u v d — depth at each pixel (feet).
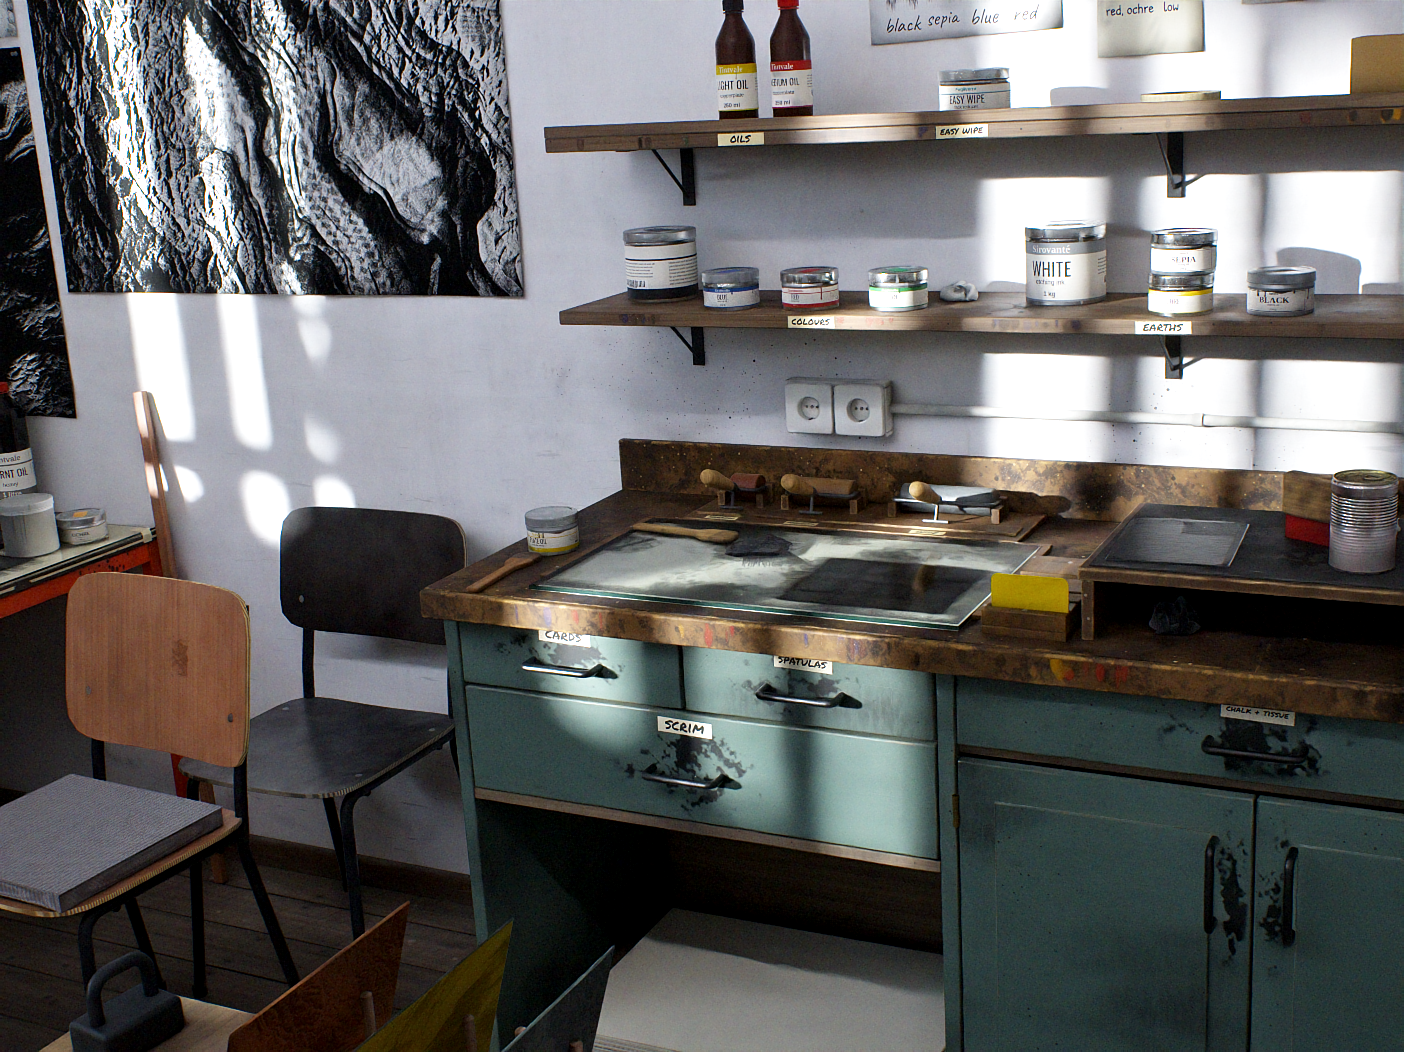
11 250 11.995
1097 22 8.382
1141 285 8.626
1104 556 7.209
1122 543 7.351
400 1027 3.822
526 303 10.254
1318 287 8.257
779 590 7.994
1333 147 8.066
